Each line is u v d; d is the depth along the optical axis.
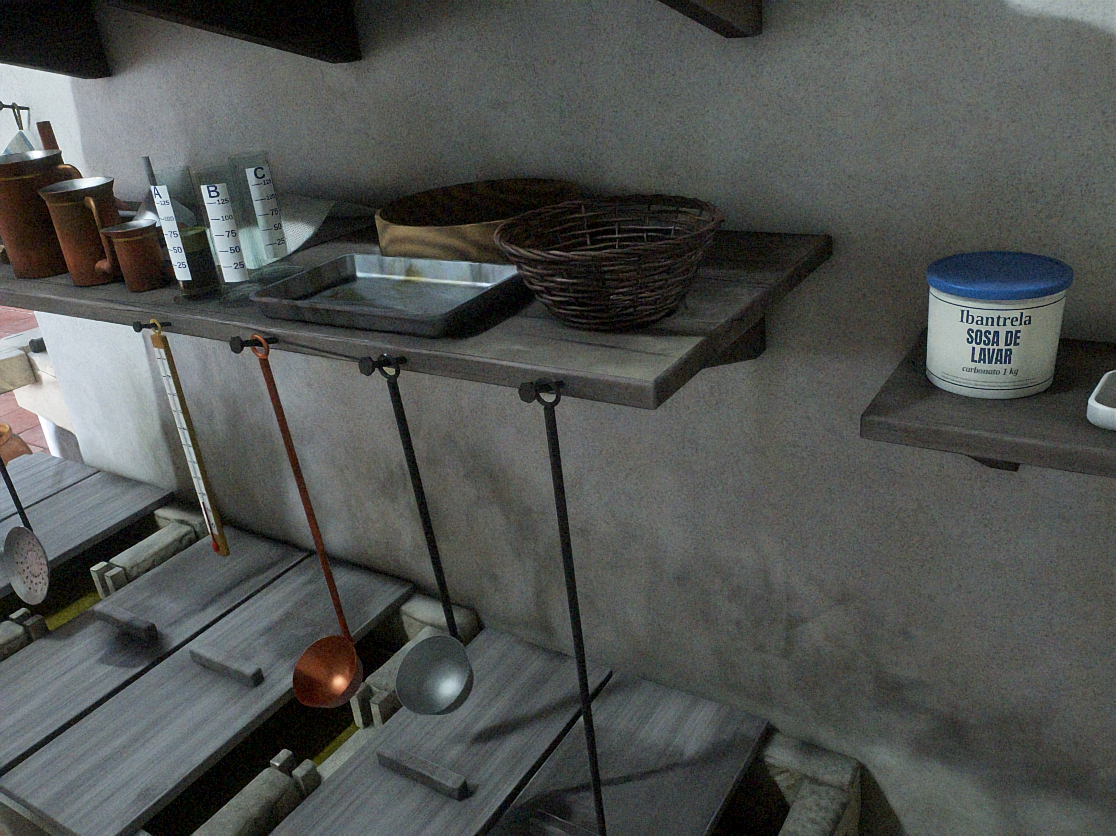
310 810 1.397
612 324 0.890
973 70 0.967
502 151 1.316
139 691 1.607
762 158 1.123
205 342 1.881
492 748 1.473
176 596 1.858
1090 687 1.175
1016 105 0.959
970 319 0.883
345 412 1.738
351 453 1.778
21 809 1.419
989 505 1.148
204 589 1.870
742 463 1.315
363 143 1.446
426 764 1.416
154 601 1.851
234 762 1.621
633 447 1.408
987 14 0.940
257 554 1.971
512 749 1.467
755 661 1.451
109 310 1.161
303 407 1.799
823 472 1.252
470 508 1.662
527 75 1.246
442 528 1.726
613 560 1.526
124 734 1.513
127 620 1.749
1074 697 1.192
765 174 1.129
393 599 1.775
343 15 1.336
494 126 1.306
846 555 1.286
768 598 1.388
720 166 1.155
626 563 1.513
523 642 1.700
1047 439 0.825
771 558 1.355
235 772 1.600
